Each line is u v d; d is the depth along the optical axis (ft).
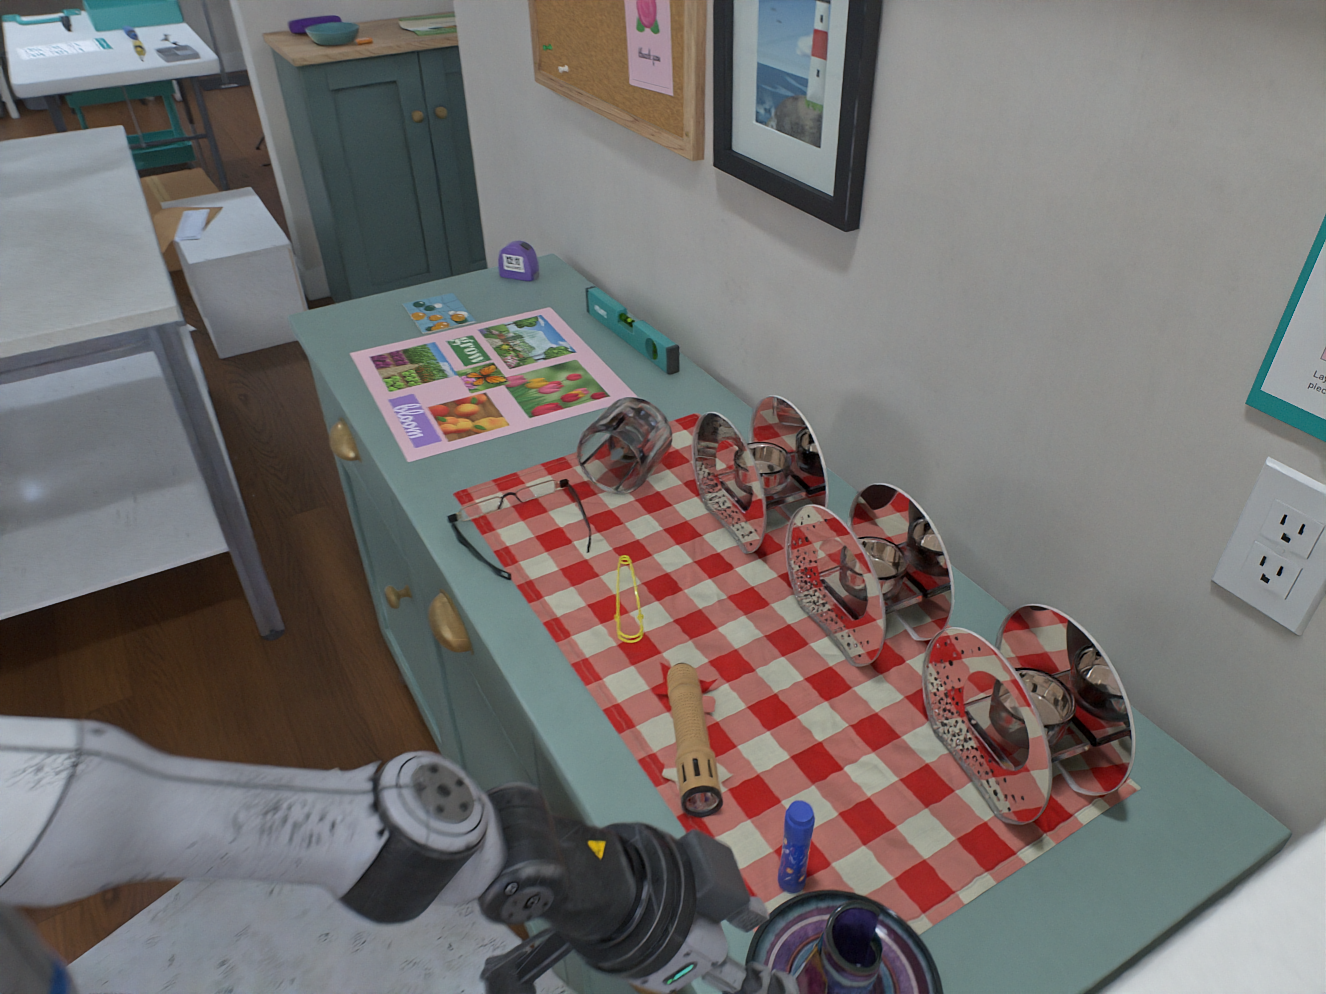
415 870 1.133
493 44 5.235
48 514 6.452
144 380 7.912
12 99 17.168
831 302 3.338
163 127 16.676
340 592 6.916
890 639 2.849
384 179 9.423
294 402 9.082
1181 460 2.328
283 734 5.880
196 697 6.131
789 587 3.038
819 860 2.268
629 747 2.543
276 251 9.527
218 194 10.747
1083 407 2.535
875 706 2.642
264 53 9.405
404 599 4.725
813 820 2.054
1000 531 2.961
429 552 3.232
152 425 7.345
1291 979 0.620
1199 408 2.243
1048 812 2.364
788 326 3.615
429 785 1.173
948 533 3.182
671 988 1.493
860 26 2.687
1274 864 0.695
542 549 3.210
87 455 7.024
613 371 4.186
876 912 1.867
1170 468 2.362
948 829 2.327
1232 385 2.154
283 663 6.360
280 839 1.063
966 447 2.975
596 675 2.749
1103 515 2.590
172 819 1.006
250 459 8.315
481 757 4.142
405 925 2.249
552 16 4.416
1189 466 2.314
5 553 6.126
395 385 4.113
